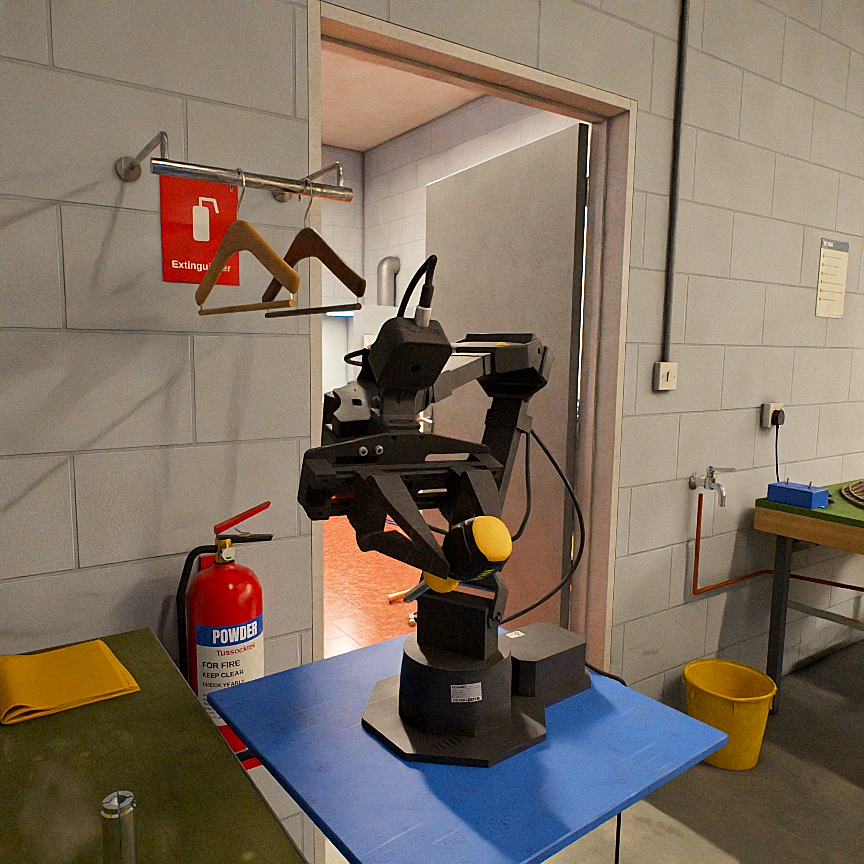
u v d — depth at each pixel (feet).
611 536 7.106
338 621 11.071
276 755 2.348
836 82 8.508
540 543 7.797
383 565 13.943
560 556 7.500
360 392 1.888
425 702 2.438
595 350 7.052
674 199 6.993
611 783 2.222
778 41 7.753
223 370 4.683
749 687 7.746
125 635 3.365
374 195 21.603
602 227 6.895
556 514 7.524
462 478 1.584
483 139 17.080
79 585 4.329
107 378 4.286
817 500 7.818
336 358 22.164
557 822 2.035
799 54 8.006
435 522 9.910
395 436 1.610
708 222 7.417
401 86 16.425
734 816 6.554
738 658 8.729
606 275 6.926
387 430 1.622
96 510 4.336
